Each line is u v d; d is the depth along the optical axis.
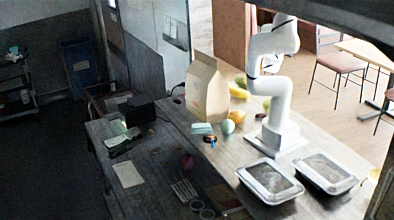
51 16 4.173
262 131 1.371
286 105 1.255
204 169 1.671
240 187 1.215
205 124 1.543
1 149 3.982
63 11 4.168
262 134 1.377
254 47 1.122
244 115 1.534
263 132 1.363
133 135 2.004
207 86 1.494
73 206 2.933
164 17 1.997
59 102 4.745
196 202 1.464
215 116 1.584
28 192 3.212
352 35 0.762
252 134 1.440
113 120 2.251
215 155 1.398
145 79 2.799
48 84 4.647
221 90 1.521
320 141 1.329
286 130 1.291
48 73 4.564
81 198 2.998
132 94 2.674
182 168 1.712
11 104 4.604
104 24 3.891
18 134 4.204
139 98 2.132
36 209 2.991
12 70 4.443
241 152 1.379
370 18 0.431
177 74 2.098
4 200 3.181
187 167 1.663
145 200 1.576
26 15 4.106
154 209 1.517
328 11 0.511
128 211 1.539
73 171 3.350
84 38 4.335
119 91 2.741
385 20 0.416
